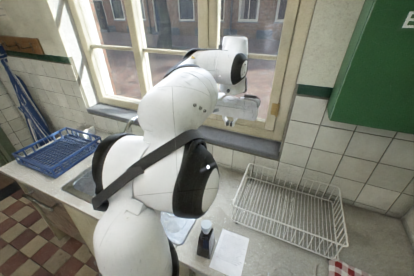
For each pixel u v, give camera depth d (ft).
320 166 3.372
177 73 1.183
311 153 3.325
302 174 3.598
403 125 2.190
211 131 4.291
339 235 3.008
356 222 3.183
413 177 2.873
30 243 5.998
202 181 0.901
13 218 6.720
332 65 2.600
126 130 3.610
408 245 2.887
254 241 2.945
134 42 4.212
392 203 3.170
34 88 5.988
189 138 0.967
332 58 2.563
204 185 0.902
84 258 5.599
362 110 2.278
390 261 2.711
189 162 0.925
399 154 2.788
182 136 0.970
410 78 1.979
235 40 1.924
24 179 4.096
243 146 3.826
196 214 0.925
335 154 3.163
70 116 5.929
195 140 0.997
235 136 4.115
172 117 0.975
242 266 2.665
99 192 1.056
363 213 3.318
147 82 4.710
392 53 1.942
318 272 2.601
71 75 4.960
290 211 3.304
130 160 0.977
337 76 2.605
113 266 0.872
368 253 2.795
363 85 2.160
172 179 0.908
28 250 5.830
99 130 5.649
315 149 3.261
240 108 2.367
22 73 5.851
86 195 3.705
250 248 2.862
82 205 3.530
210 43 3.552
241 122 4.087
